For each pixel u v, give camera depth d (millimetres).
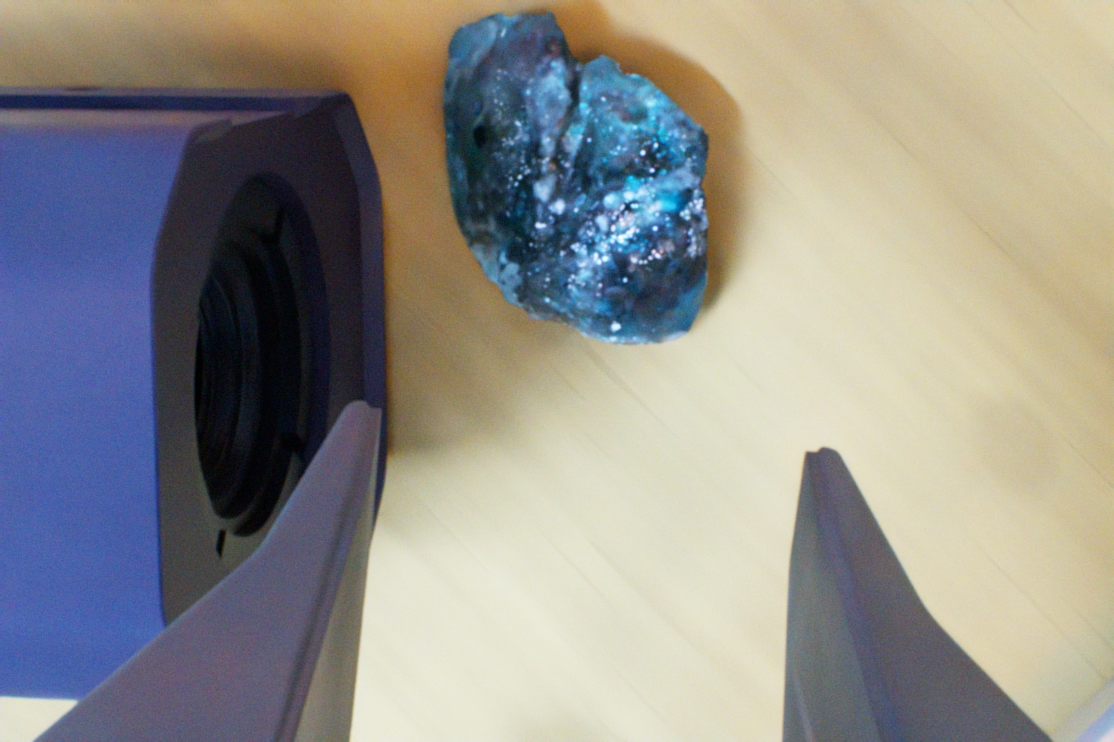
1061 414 310
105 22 331
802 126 312
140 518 260
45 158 264
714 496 321
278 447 307
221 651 195
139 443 259
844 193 312
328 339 313
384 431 327
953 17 306
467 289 325
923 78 308
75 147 265
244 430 305
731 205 315
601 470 324
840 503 225
